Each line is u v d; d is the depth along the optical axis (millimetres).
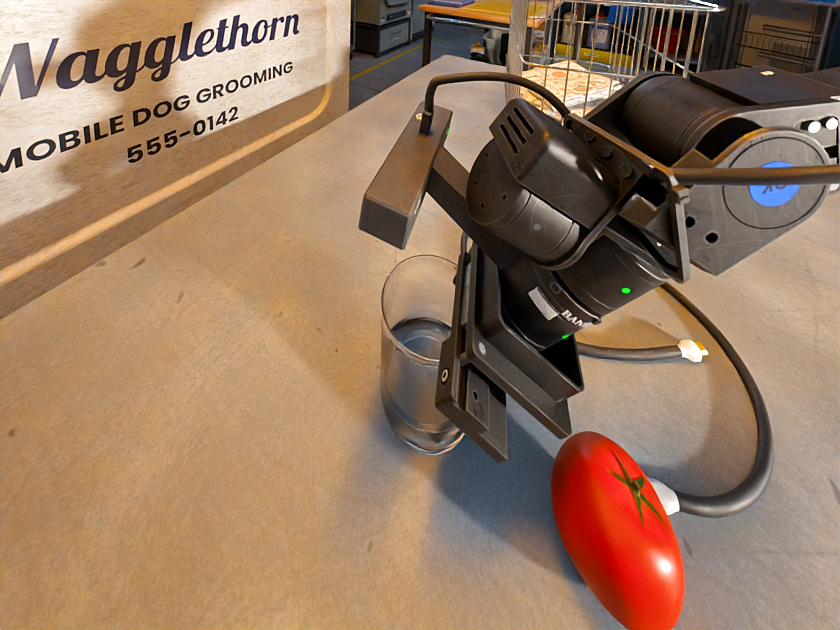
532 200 179
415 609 184
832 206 506
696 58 3537
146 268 369
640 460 242
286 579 191
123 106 571
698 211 161
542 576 195
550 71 626
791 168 140
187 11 640
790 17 2893
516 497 223
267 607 183
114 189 574
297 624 179
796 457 247
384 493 223
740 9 2933
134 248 392
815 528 216
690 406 273
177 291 346
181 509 214
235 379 278
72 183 526
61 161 512
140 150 600
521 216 178
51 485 221
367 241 414
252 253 392
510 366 198
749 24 3124
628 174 178
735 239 164
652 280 180
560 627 181
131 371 281
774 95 176
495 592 190
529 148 181
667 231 163
